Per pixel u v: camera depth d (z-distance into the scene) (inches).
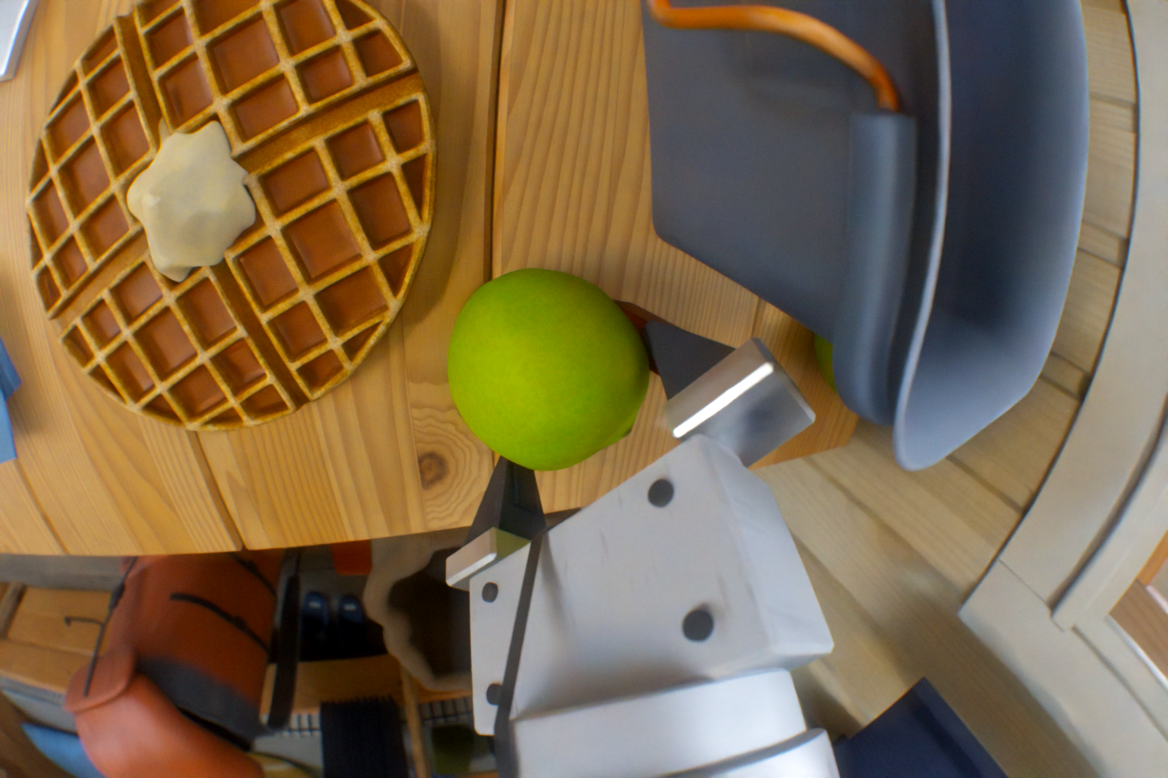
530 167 6.10
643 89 5.97
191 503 6.43
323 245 5.21
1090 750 3.44
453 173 5.77
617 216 6.92
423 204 5.30
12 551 4.57
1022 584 7.16
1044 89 2.57
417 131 4.94
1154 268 3.44
